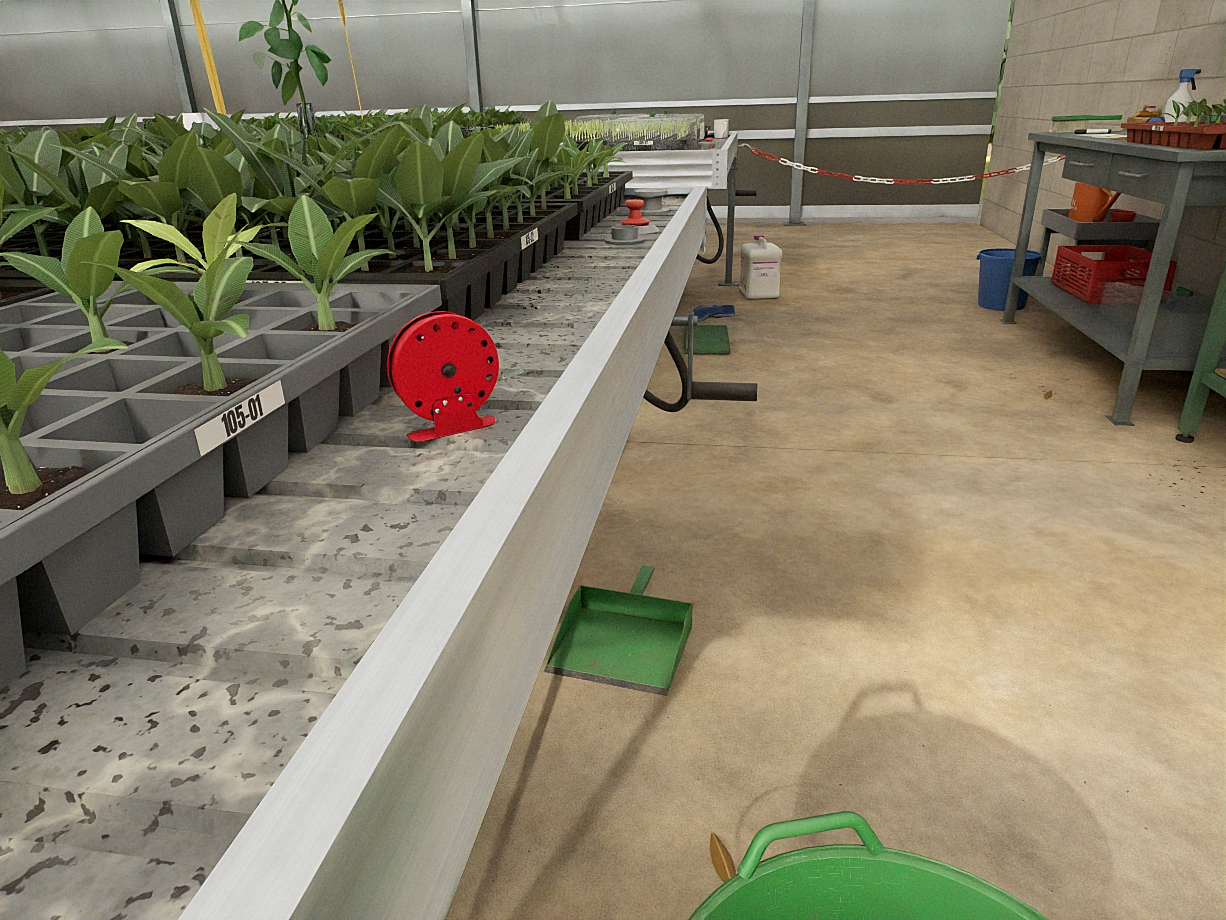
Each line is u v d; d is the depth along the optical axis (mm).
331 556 365
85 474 325
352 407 525
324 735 224
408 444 494
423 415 481
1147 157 2458
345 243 507
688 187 1616
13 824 238
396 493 427
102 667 305
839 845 851
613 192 1454
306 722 265
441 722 267
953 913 831
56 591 302
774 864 842
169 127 1067
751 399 1101
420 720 243
